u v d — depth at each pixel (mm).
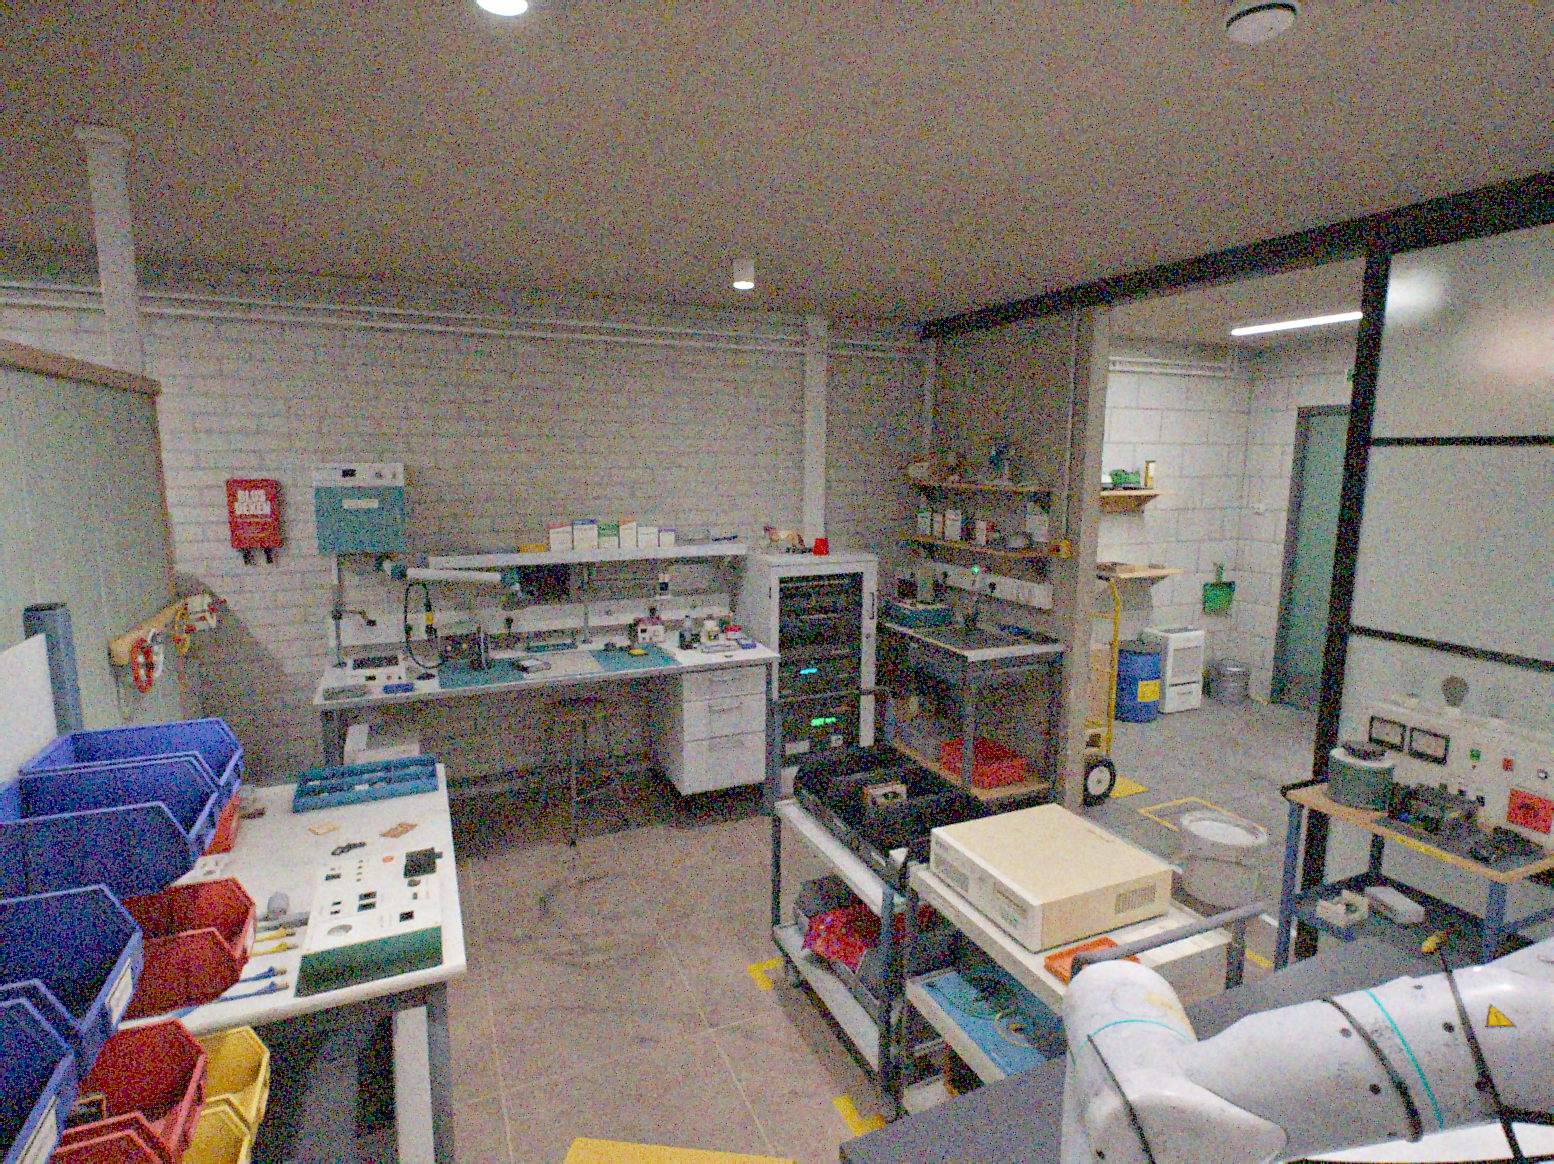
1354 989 1513
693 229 2733
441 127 1882
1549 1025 637
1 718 980
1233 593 5966
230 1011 1339
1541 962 1704
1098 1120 703
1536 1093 633
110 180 1921
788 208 2488
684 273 3417
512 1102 2249
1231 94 1686
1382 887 2434
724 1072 2359
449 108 1776
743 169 2145
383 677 3331
